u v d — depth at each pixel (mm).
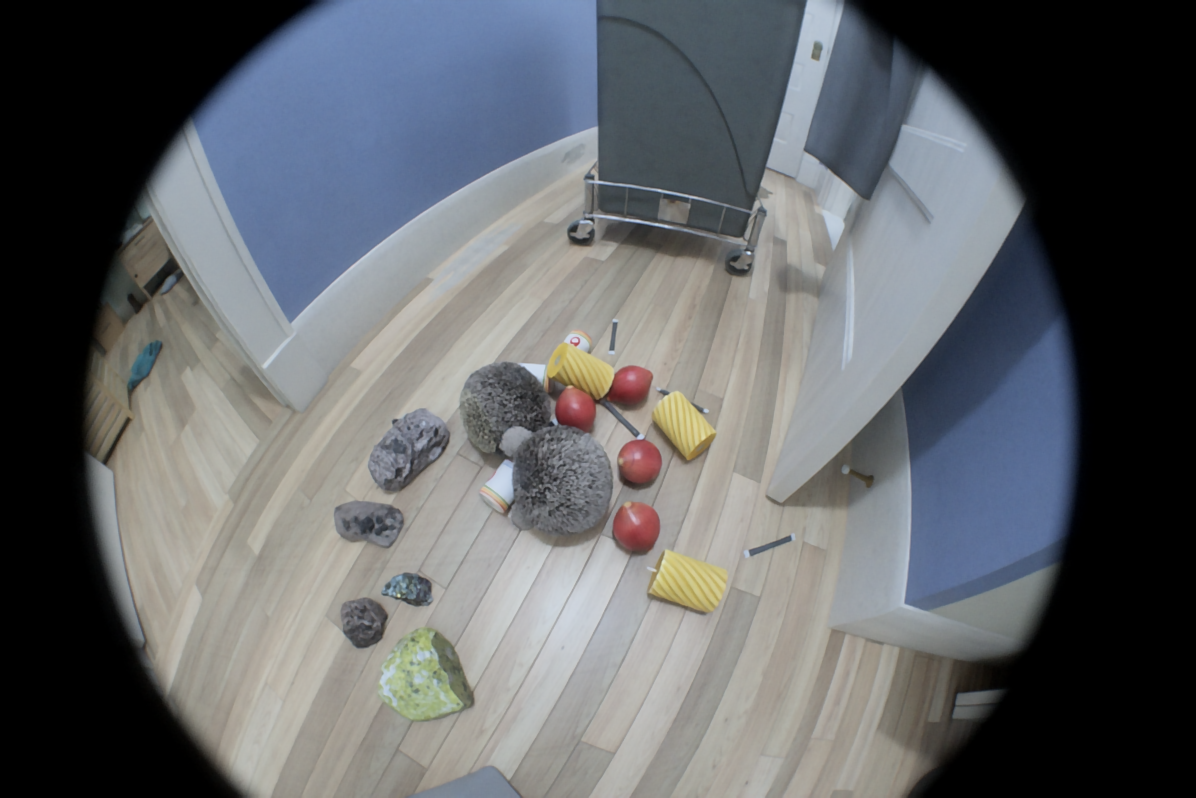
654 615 499
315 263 585
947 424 345
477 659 457
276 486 585
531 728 402
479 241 1027
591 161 1474
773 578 520
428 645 415
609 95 600
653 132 660
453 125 714
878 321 347
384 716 386
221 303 394
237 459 613
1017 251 179
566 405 611
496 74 705
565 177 1334
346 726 362
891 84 266
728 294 896
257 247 430
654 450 574
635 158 735
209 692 309
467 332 802
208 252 323
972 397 292
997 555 179
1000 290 228
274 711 339
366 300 765
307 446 639
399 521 560
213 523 519
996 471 218
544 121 1033
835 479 612
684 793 332
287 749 303
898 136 345
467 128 763
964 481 277
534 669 454
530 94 880
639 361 757
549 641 478
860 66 287
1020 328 192
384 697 337
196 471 583
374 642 447
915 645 381
